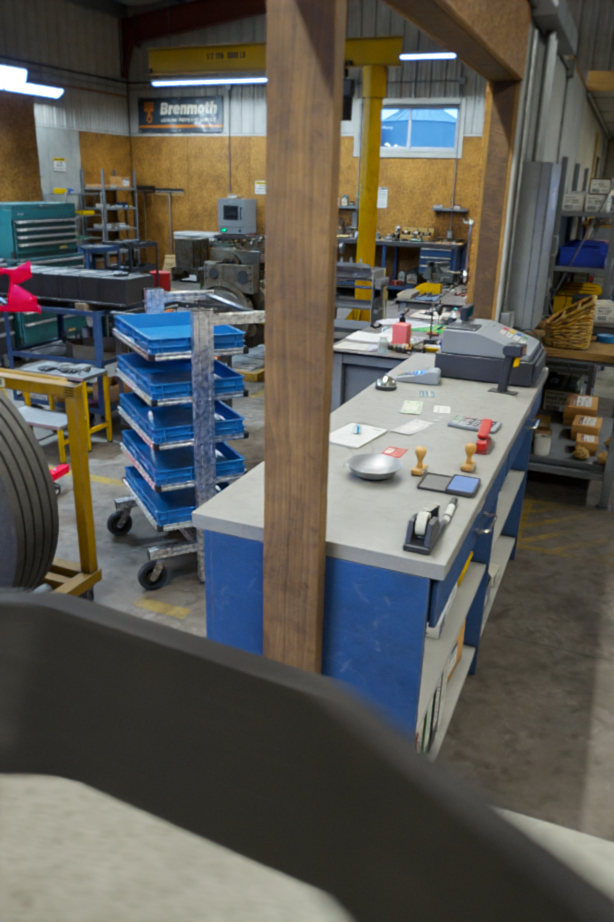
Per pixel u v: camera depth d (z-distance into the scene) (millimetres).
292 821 73
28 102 7234
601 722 2490
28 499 2535
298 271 1386
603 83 5716
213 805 78
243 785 74
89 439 4819
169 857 280
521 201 3314
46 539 2640
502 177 3121
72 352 5067
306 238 1360
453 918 58
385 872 64
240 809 76
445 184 11439
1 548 2503
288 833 74
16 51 10608
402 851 61
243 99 12263
